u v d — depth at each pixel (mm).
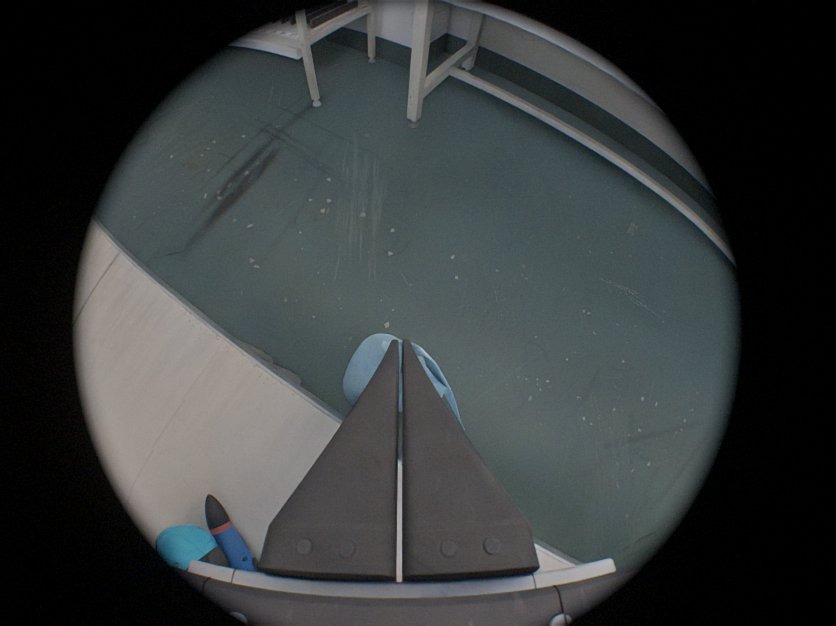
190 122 1266
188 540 186
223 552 200
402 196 1200
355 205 1174
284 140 1250
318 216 1150
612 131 1376
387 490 87
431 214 1185
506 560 70
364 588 72
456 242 1158
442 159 1268
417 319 1062
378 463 94
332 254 1109
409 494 86
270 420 270
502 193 1239
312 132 1270
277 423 270
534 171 1289
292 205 1157
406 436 104
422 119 1331
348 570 69
